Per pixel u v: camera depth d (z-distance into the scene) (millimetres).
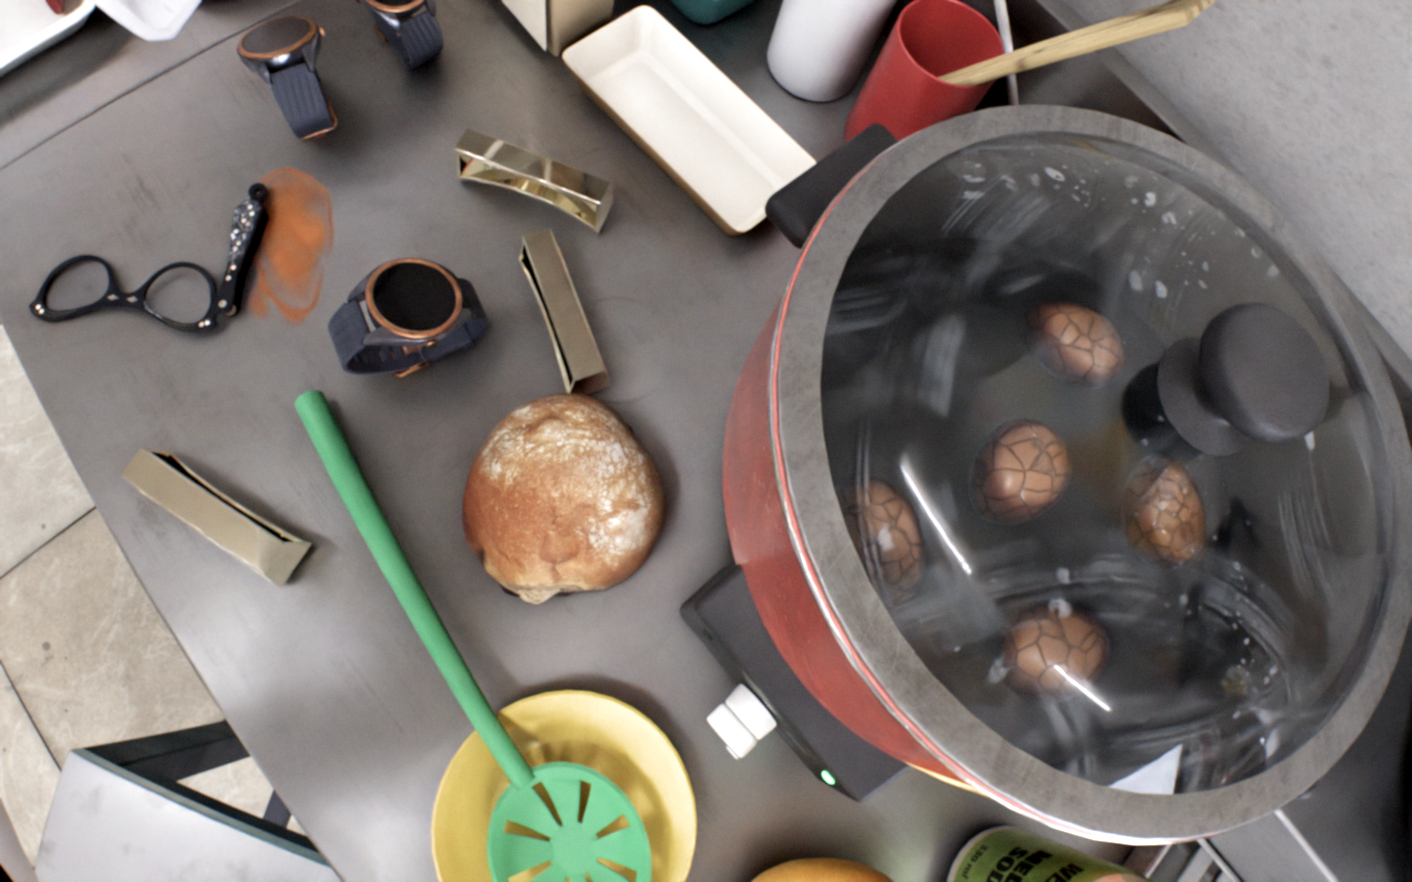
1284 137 407
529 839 328
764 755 374
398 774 343
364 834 330
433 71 484
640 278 457
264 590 360
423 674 361
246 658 348
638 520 357
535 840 328
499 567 349
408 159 458
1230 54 404
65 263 394
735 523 317
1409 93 340
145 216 416
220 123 445
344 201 441
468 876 321
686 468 420
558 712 353
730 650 319
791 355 248
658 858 339
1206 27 406
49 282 390
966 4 490
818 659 265
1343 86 365
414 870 329
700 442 427
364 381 406
